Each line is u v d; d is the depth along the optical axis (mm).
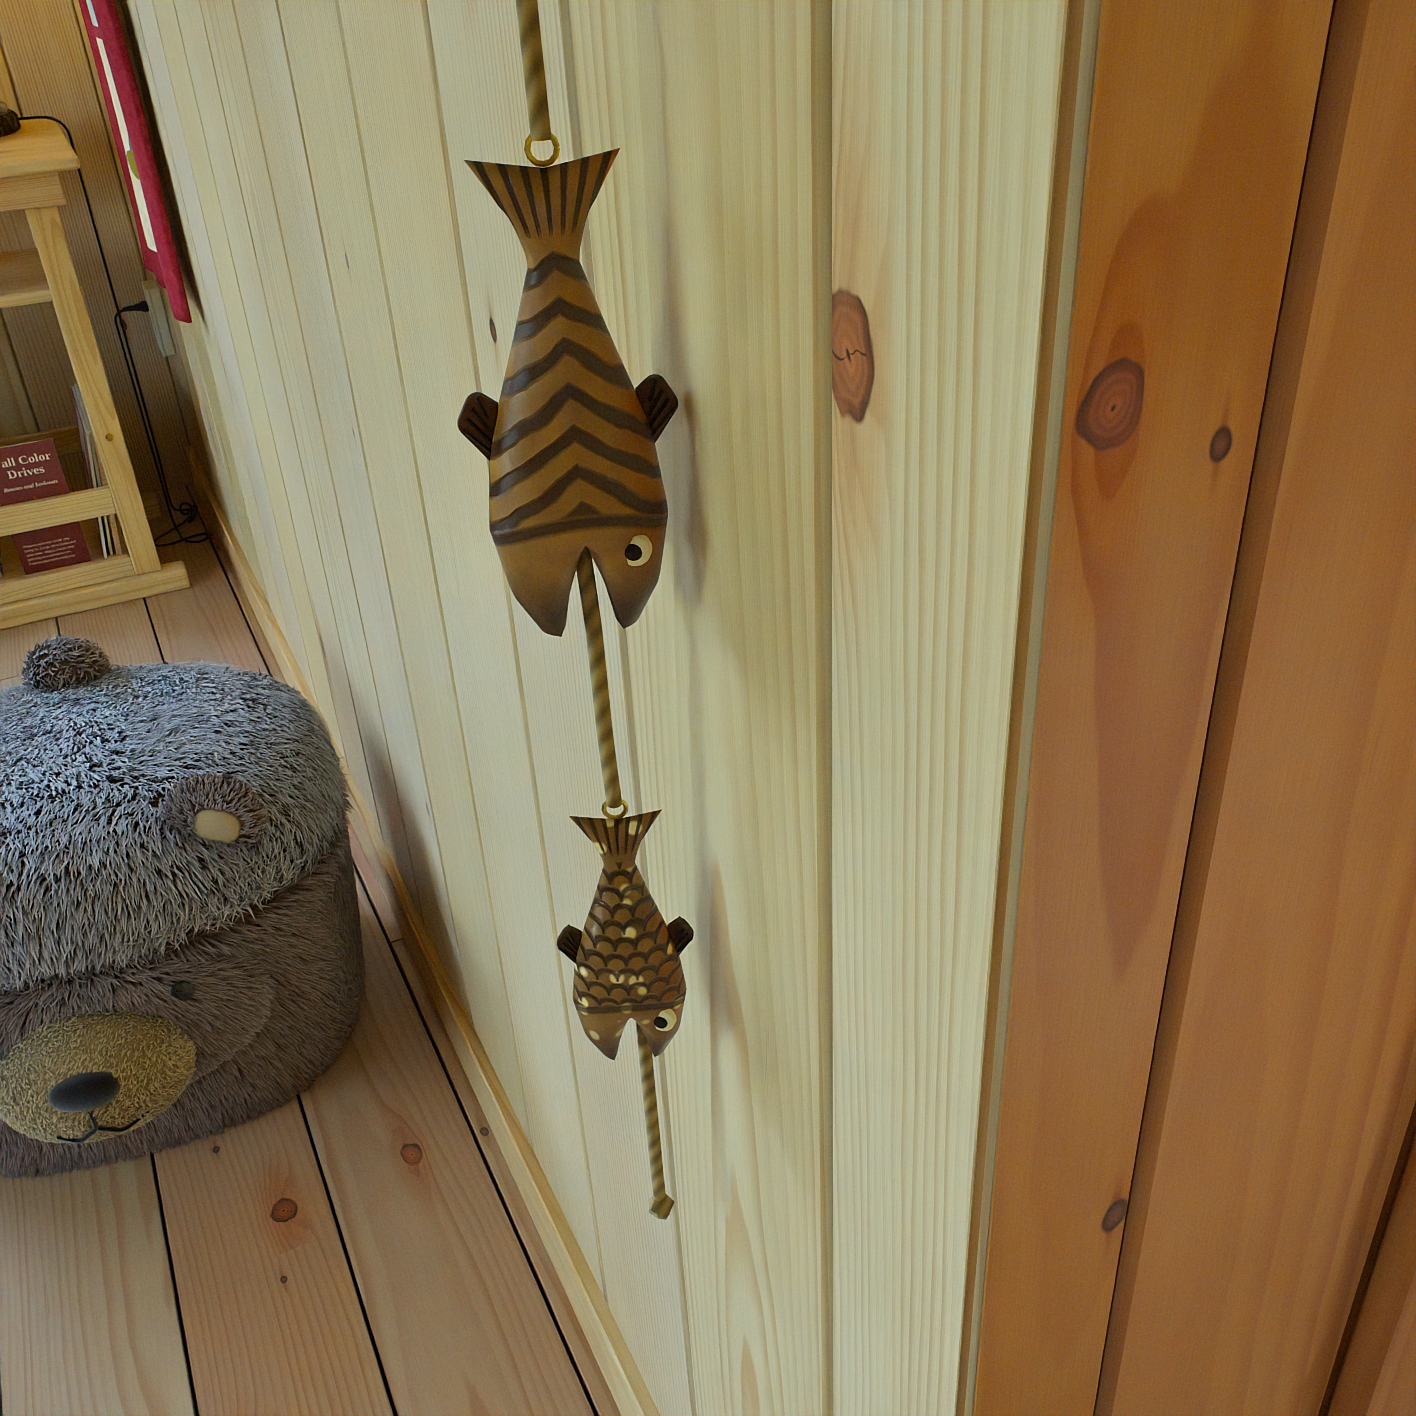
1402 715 383
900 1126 441
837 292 337
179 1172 1250
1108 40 244
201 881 1141
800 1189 548
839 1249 525
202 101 1241
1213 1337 519
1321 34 263
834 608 384
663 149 404
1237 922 394
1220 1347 526
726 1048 587
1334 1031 450
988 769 333
